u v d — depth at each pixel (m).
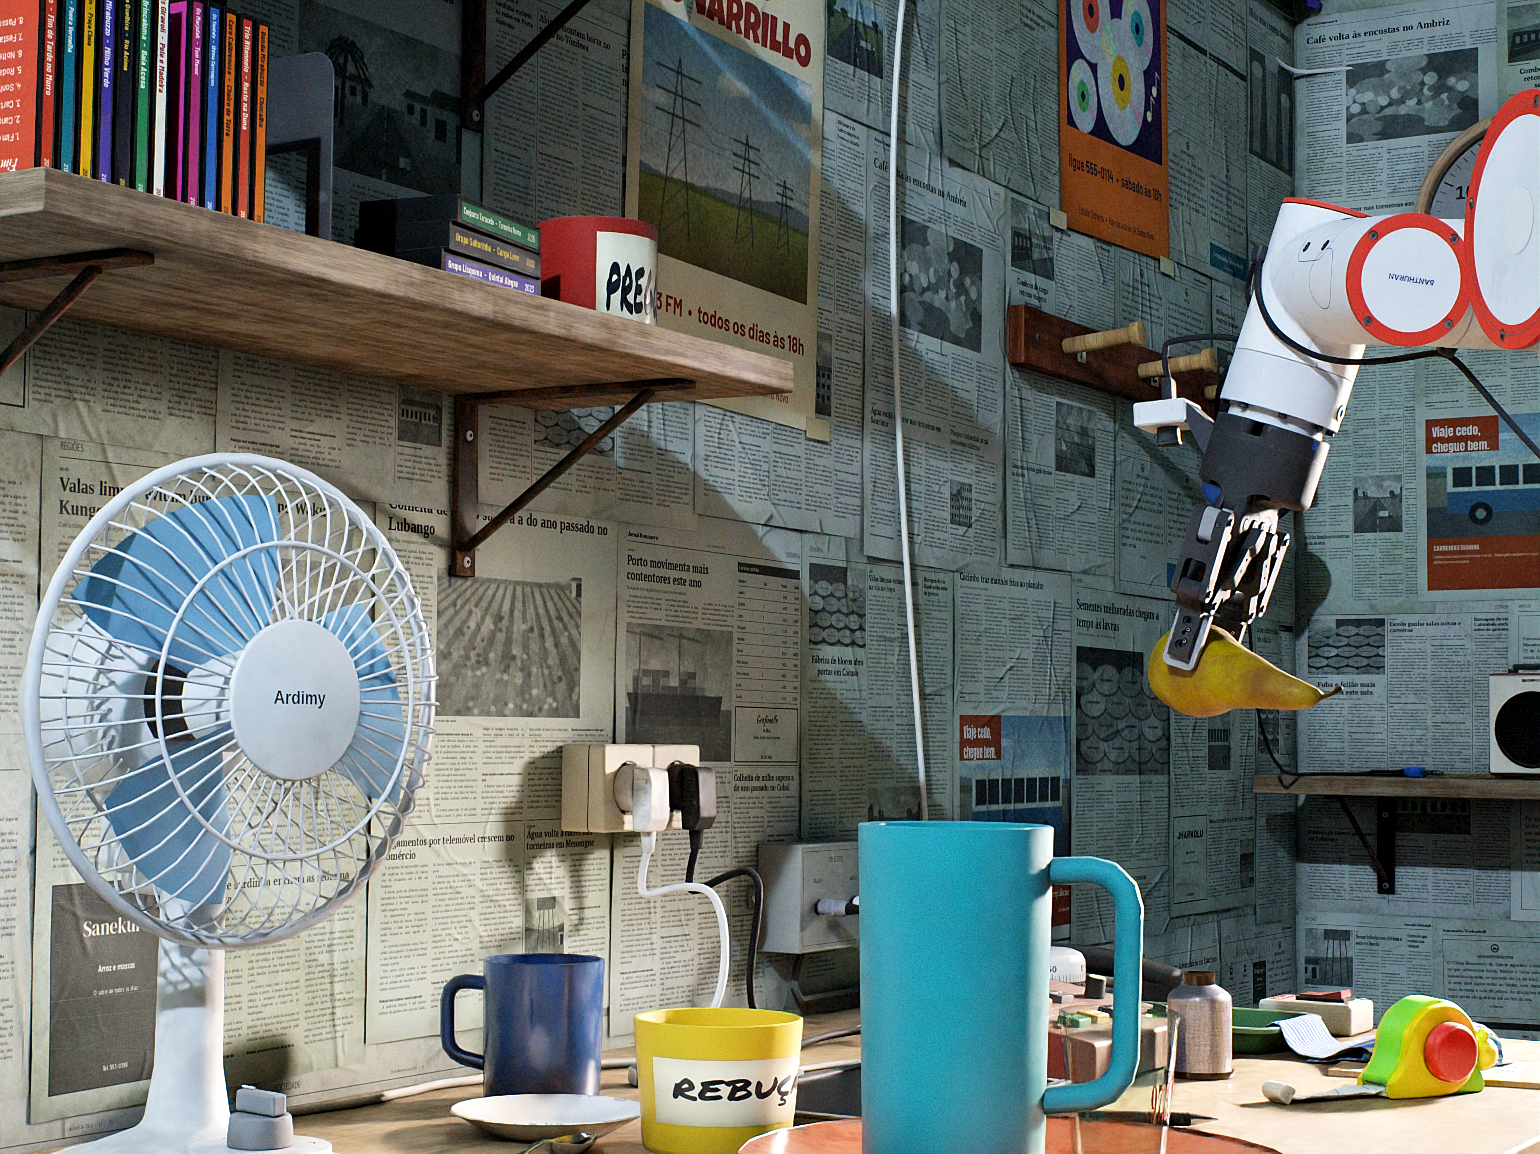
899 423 2.296
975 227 2.466
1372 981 3.153
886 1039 1.277
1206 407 2.937
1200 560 1.575
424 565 1.722
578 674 1.874
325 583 1.635
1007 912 1.269
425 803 1.715
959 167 2.440
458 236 1.523
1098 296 2.720
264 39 1.349
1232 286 3.069
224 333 1.495
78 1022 1.442
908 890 1.271
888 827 1.281
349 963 1.646
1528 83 3.123
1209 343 3.000
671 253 1.993
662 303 1.981
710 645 2.032
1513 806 3.075
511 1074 1.590
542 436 1.842
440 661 1.734
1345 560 3.207
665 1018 1.489
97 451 1.467
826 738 2.188
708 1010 1.502
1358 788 2.935
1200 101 2.993
